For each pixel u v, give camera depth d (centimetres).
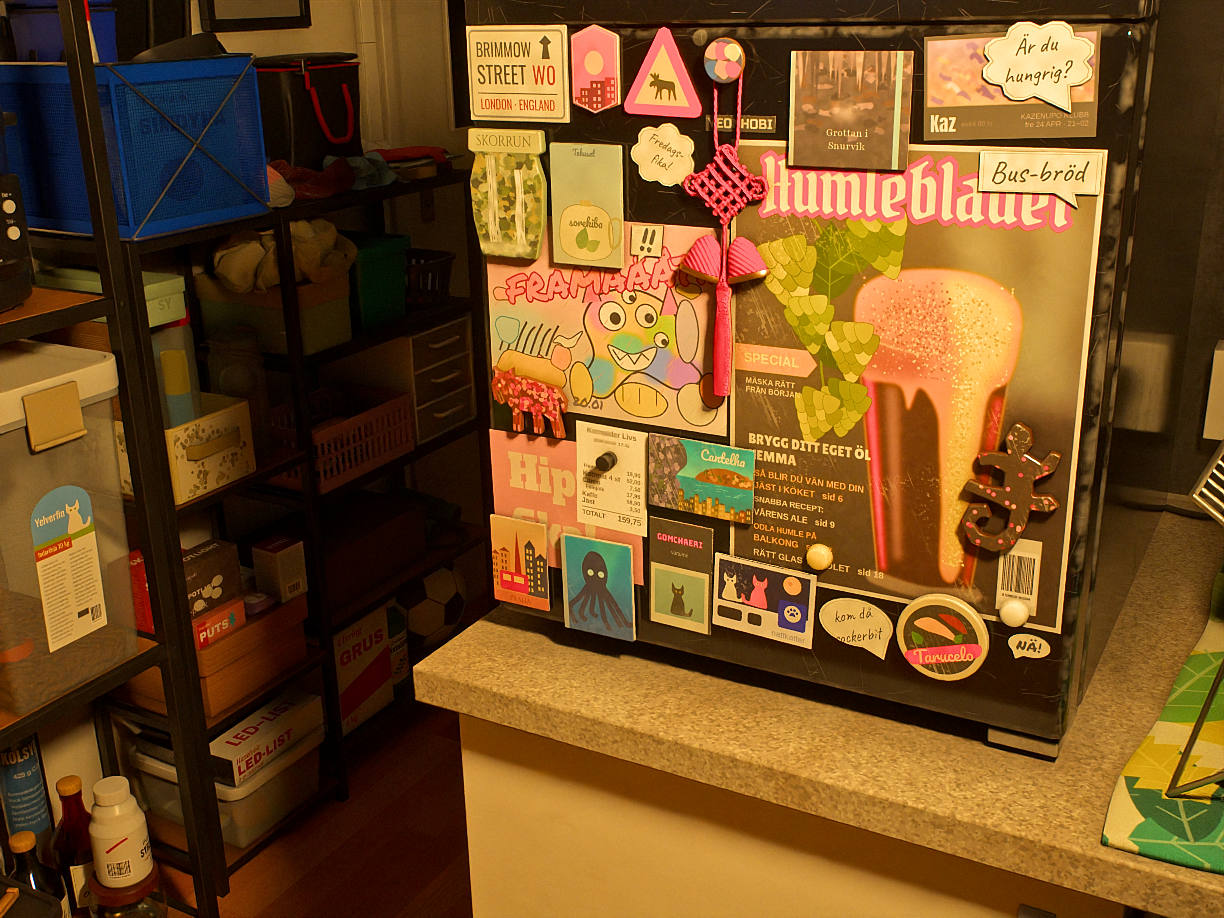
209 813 209.4
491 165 90.8
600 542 96.4
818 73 78.0
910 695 88.3
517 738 100.4
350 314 228.7
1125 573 100.4
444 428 253.0
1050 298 75.8
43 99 179.5
